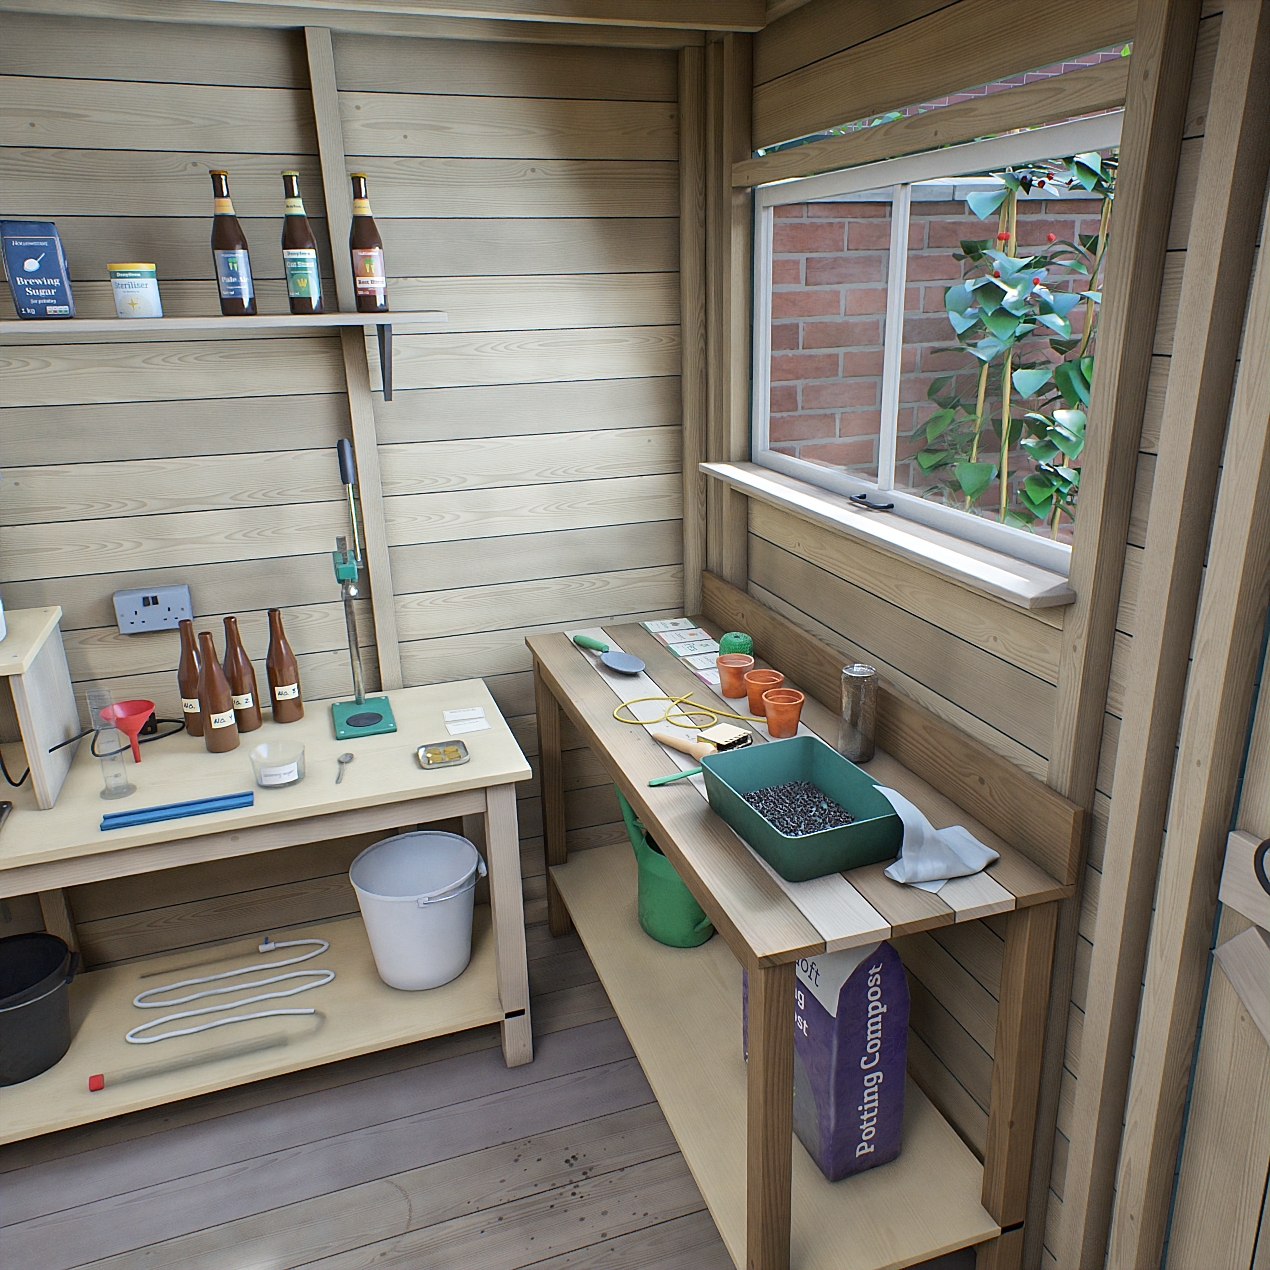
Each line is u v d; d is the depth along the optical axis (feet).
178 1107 7.546
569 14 6.457
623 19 6.563
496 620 8.732
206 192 7.171
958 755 5.646
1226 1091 4.505
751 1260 5.227
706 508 9.043
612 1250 6.347
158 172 7.052
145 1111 7.522
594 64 7.713
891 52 5.849
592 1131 7.217
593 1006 8.438
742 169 7.431
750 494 7.981
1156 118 4.048
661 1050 6.912
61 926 8.176
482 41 7.436
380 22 7.071
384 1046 7.406
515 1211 6.627
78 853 6.233
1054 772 5.031
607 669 7.837
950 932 6.378
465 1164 6.982
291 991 7.897
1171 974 4.491
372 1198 6.752
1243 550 3.881
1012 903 4.879
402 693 8.366
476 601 8.628
